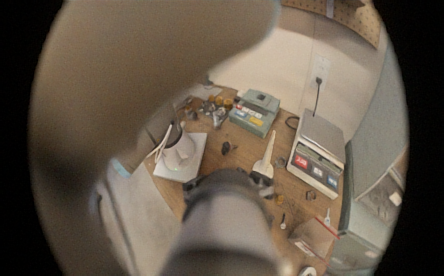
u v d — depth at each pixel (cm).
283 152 37.0
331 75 26.0
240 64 54.0
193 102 63.6
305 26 23.8
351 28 9.8
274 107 44.0
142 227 99.2
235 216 5.2
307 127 31.8
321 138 28.2
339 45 17.7
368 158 14.1
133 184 134.6
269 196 14.0
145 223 102.2
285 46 34.1
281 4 23.2
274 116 44.5
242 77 58.2
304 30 25.0
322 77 29.0
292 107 47.3
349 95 22.8
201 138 44.4
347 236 13.7
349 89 21.9
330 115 33.8
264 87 52.6
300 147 31.7
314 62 28.7
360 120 21.7
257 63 47.5
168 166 36.6
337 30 15.3
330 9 12.1
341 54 18.7
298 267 16.0
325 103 33.5
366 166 14.5
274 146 39.1
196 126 51.3
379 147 9.2
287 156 35.7
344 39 14.9
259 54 44.1
